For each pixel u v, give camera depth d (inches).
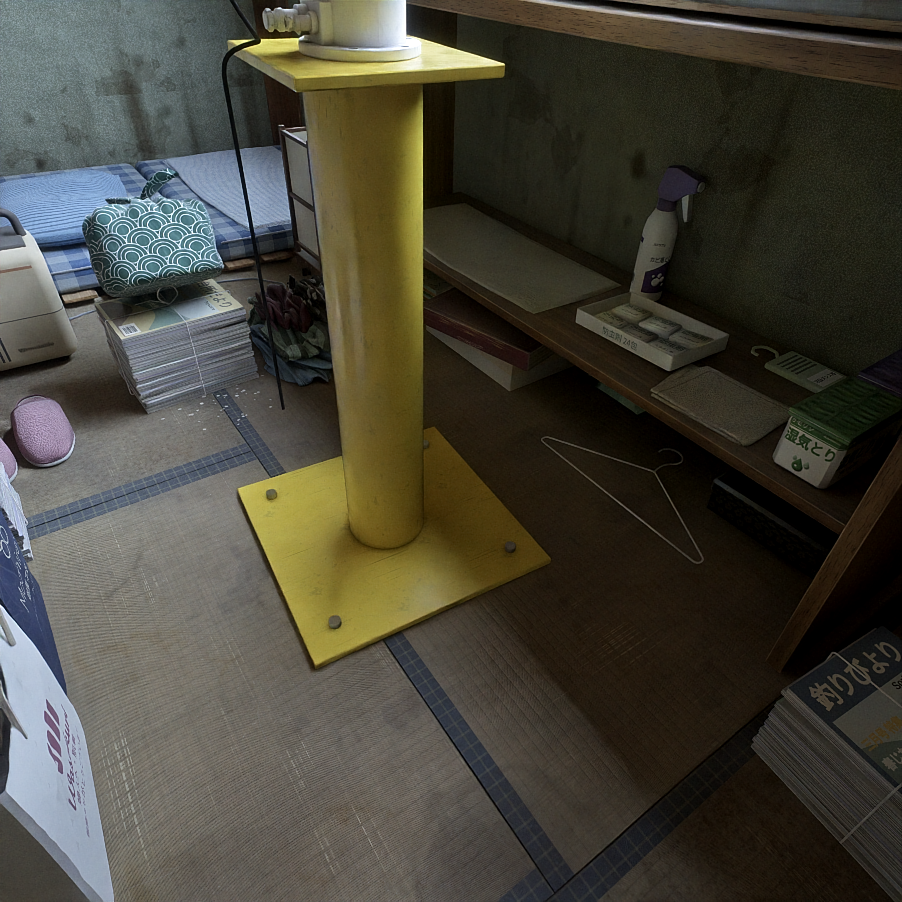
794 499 34.96
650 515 45.48
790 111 42.44
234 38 95.90
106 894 26.44
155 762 31.32
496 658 36.16
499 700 34.20
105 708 33.38
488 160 68.90
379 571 40.19
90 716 33.04
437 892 27.45
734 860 28.77
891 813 26.57
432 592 39.02
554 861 28.46
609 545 43.12
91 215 47.87
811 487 35.26
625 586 40.44
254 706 33.60
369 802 30.11
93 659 35.53
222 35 94.86
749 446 37.96
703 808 30.38
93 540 42.25
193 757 31.53
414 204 28.88
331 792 30.41
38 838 21.57
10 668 23.72
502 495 46.66
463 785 30.80
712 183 48.53
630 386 42.70
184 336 51.74
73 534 42.62
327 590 38.93
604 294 53.59
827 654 37.18
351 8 23.89
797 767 30.46
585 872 28.18
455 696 34.31
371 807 29.94
